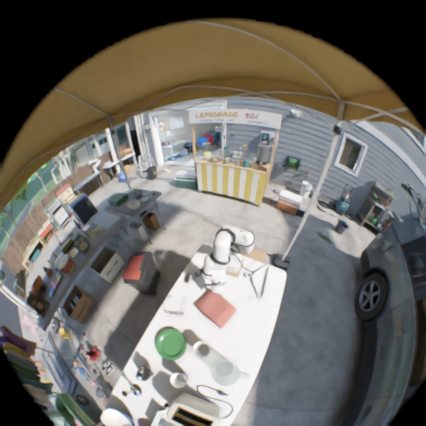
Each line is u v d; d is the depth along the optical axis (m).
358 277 1.829
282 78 0.427
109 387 0.867
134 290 1.718
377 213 2.519
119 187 3.807
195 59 0.286
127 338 1.324
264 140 2.825
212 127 6.982
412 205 1.374
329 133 1.947
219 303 0.881
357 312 1.398
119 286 1.736
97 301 1.555
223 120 1.727
